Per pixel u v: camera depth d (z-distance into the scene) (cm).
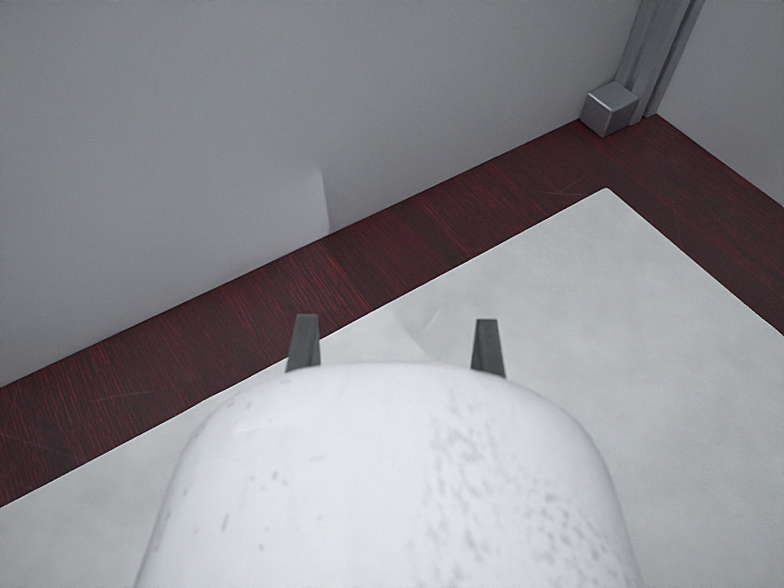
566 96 66.3
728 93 63.1
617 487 46.5
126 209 44.8
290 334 53.4
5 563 42.4
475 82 56.5
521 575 7.6
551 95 64.6
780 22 56.1
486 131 62.6
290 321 54.1
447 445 8.9
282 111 46.6
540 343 53.4
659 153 67.6
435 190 63.6
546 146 67.8
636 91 67.3
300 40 43.2
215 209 49.5
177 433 48.0
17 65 34.3
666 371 52.2
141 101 39.8
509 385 10.4
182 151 44.1
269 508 8.3
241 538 8.1
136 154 42.2
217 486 9.0
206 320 54.0
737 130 64.0
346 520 7.9
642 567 43.3
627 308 55.7
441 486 8.3
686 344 53.8
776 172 62.5
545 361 52.4
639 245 60.0
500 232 60.6
